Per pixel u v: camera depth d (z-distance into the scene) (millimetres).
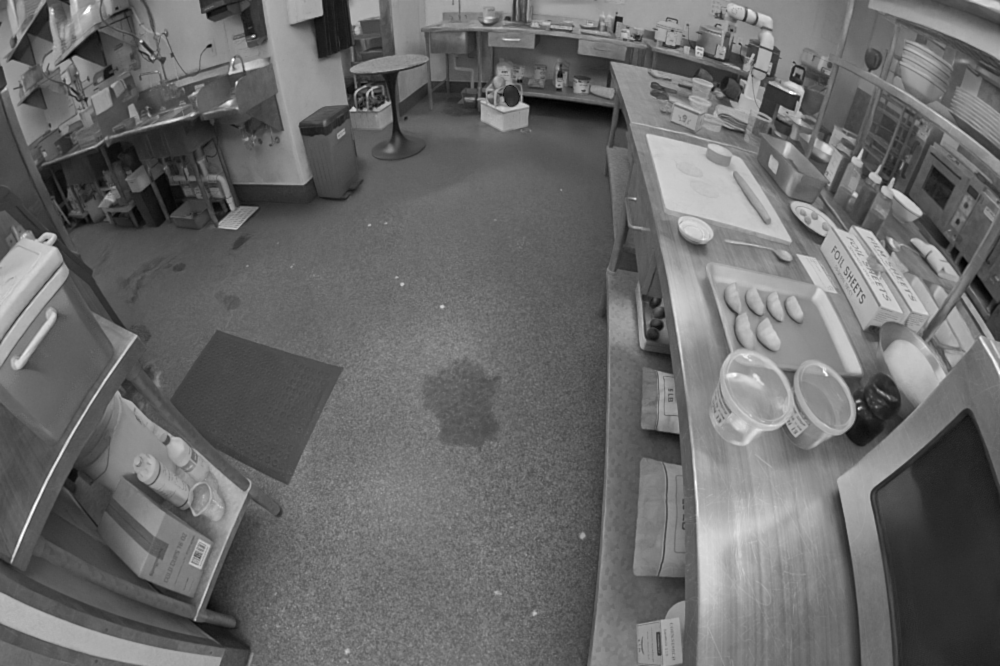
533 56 4061
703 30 3068
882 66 2012
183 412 1372
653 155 1060
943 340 606
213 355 1615
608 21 3595
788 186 968
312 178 2599
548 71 4148
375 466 1320
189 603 682
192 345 1656
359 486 1260
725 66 2977
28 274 299
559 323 1836
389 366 1640
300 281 2016
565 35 3210
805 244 806
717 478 419
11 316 263
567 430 1447
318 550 1080
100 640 303
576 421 1474
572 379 1614
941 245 1547
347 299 1922
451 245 2246
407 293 1960
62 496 723
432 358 1678
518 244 2263
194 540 746
